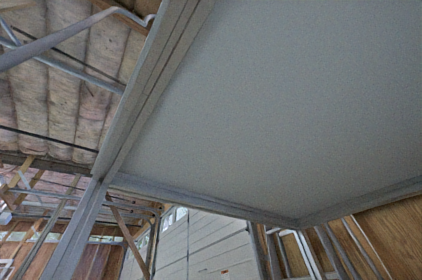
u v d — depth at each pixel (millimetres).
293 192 679
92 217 392
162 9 235
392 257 1009
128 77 2502
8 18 1972
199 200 618
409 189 647
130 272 4524
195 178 551
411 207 1012
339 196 739
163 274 2941
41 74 2429
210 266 2022
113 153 387
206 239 2262
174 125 386
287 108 374
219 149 457
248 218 740
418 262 936
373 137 468
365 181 653
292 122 406
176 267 2660
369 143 486
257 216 742
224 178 564
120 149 366
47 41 132
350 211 754
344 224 1113
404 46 299
